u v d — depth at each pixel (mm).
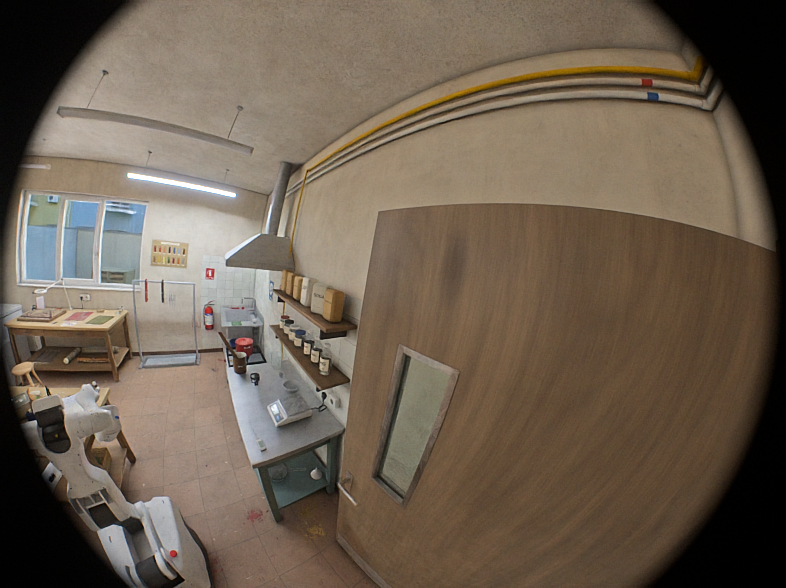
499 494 273
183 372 1921
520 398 288
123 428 719
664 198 214
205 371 2164
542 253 279
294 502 904
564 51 291
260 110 936
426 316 437
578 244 236
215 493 788
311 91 817
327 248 1295
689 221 167
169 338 2104
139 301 1685
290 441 885
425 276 442
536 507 214
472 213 367
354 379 607
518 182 520
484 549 249
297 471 1168
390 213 523
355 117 1068
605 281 207
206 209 2266
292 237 1693
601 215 206
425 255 444
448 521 335
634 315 172
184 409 1394
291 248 1712
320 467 1272
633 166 264
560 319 256
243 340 2073
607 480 144
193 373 2006
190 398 1583
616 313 193
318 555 638
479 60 501
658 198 228
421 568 350
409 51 532
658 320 142
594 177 355
